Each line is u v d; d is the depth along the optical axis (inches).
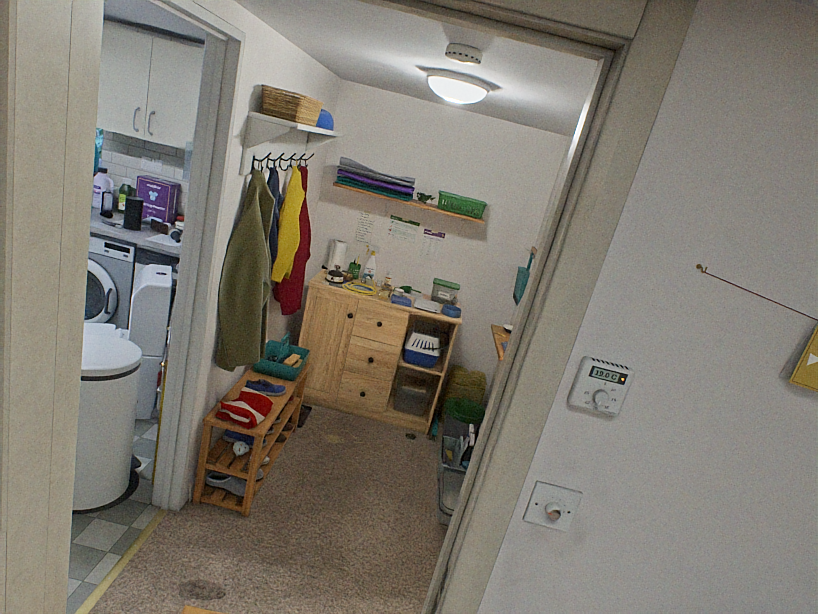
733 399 34.58
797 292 32.33
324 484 111.67
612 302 33.41
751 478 36.06
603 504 37.53
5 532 36.67
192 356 85.67
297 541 94.79
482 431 39.00
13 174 29.56
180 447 90.73
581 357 34.59
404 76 97.93
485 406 152.86
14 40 27.48
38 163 31.23
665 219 31.74
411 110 134.63
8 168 29.24
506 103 99.54
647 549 38.28
